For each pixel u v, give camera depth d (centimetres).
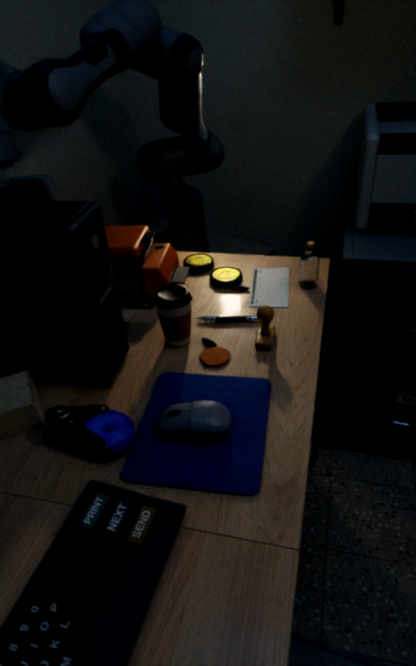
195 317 96.6
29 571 55.8
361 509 141.3
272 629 48.9
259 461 65.8
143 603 50.7
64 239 65.0
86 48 82.4
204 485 63.2
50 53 121.9
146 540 56.4
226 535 57.7
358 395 143.9
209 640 48.5
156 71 107.5
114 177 163.3
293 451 67.2
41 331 76.1
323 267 109.5
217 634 48.9
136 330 94.4
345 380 141.7
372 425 149.7
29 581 54.8
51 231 64.5
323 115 158.0
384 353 132.7
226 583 53.0
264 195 179.0
